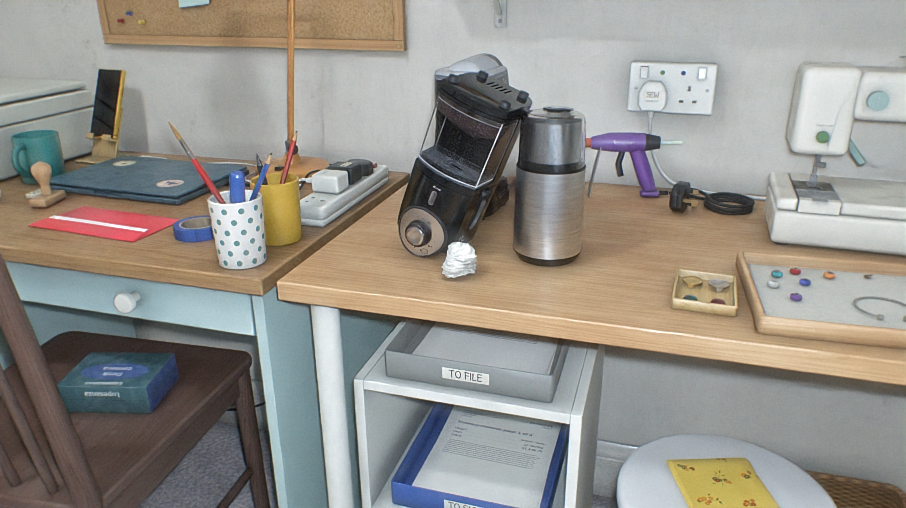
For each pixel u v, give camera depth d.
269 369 1.017
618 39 1.252
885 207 0.966
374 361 1.077
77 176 1.341
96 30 1.567
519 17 1.288
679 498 0.952
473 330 1.156
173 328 1.827
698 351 0.782
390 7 1.339
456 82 0.904
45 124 1.459
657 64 1.212
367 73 1.415
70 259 1.017
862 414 1.368
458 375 0.995
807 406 1.395
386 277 0.931
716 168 1.282
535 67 1.312
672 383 1.464
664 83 1.220
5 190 1.325
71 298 1.085
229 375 1.239
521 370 1.038
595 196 1.268
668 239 1.060
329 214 1.130
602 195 1.274
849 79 0.953
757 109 1.226
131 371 1.157
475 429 1.299
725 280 0.901
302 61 1.447
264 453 1.747
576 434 0.952
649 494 0.958
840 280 0.896
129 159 1.465
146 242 1.060
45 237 1.083
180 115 1.583
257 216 0.948
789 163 1.242
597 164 1.240
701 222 1.132
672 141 1.226
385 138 1.455
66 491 0.960
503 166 0.991
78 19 1.571
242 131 1.550
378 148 1.468
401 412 1.213
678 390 1.465
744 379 1.413
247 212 0.932
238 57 1.487
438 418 1.331
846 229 0.990
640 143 1.221
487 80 0.973
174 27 1.492
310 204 1.122
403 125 1.433
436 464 1.207
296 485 1.132
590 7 1.246
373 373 1.044
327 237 1.102
